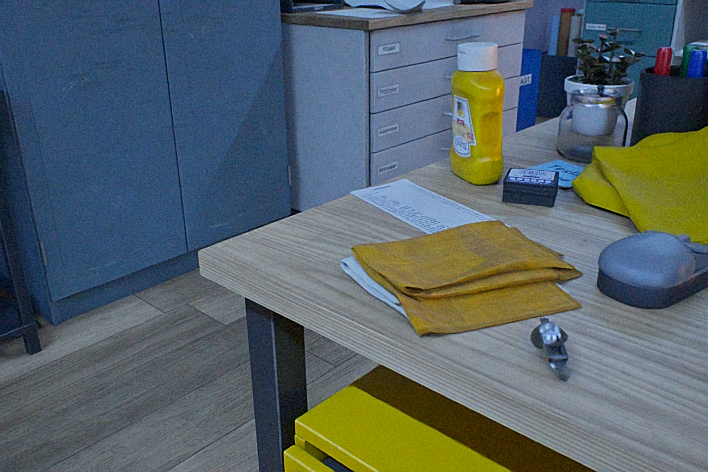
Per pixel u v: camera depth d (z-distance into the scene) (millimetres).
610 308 484
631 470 352
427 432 599
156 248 2087
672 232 590
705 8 3517
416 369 441
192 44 1996
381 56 2147
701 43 3315
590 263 553
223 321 1939
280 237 612
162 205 2062
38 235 1803
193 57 2010
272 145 2328
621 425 366
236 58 2125
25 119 1700
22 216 1838
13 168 1778
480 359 427
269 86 2252
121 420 1535
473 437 592
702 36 3596
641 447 350
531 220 642
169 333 1882
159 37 1913
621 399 387
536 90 3742
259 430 667
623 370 414
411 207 677
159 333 1883
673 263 477
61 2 1692
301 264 559
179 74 1991
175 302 2048
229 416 1543
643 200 639
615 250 499
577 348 437
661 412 376
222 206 2235
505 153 851
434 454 572
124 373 1708
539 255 529
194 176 2123
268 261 565
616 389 396
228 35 2081
